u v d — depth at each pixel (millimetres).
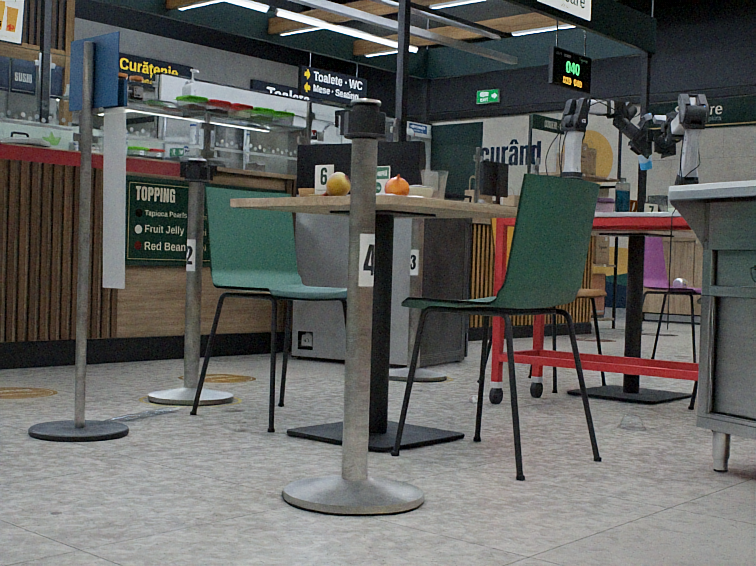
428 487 2591
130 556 1915
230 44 13395
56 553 1918
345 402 2415
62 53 9810
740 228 2800
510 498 2496
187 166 3972
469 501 2451
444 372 5352
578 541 2121
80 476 2587
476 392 4554
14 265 4891
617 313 12049
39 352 4993
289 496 2360
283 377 3897
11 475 2571
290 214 3881
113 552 1937
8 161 4848
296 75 14290
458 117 13561
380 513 2283
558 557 1999
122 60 12122
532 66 10370
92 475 2603
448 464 2897
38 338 4990
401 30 6951
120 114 3142
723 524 2299
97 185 5193
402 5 6947
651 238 6442
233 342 5906
